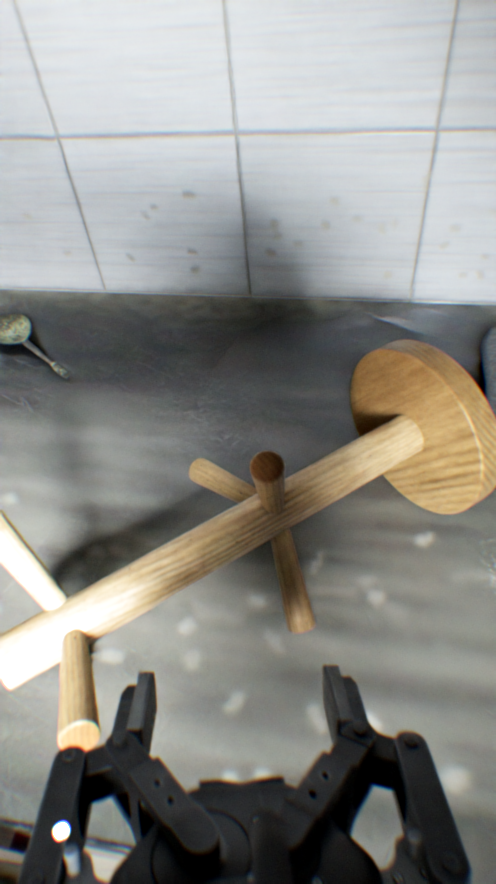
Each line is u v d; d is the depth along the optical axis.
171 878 0.177
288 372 0.659
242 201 0.662
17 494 0.582
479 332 0.673
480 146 0.574
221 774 0.406
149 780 0.204
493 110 0.549
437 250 0.666
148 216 0.697
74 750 0.223
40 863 0.182
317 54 0.539
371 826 0.379
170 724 0.430
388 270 0.696
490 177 0.595
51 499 0.574
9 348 0.733
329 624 0.468
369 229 0.661
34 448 0.620
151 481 0.577
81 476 0.589
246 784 0.210
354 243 0.677
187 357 0.691
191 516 0.546
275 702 0.434
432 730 0.412
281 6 0.516
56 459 0.607
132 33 0.553
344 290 0.728
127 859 0.184
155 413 0.637
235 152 0.621
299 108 0.577
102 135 0.632
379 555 0.503
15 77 0.602
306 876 0.177
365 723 0.233
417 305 0.714
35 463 0.606
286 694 0.437
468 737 0.407
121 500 0.565
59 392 0.672
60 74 0.592
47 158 0.664
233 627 0.474
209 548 0.407
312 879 0.176
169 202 0.679
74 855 0.185
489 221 0.630
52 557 0.531
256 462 0.361
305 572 0.499
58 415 0.648
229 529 0.414
